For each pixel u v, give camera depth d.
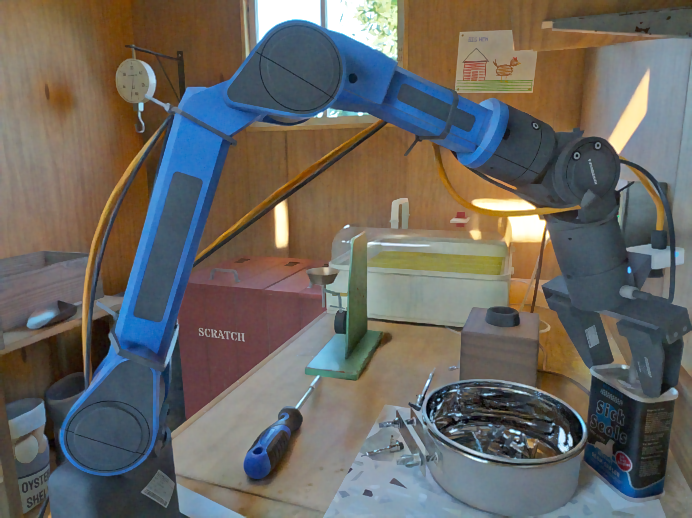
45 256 1.872
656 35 0.461
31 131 1.834
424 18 1.837
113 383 0.331
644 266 0.453
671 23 0.454
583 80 1.699
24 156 1.814
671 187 0.649
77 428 0.330
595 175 0.399
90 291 0.440
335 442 0.568
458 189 1.915
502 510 0.432
